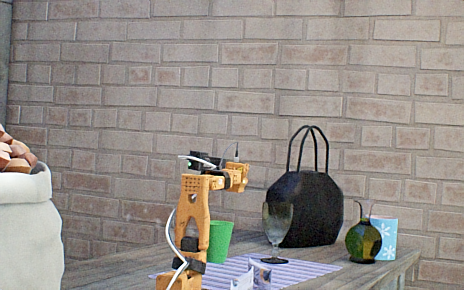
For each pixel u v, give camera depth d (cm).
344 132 261.9
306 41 268.4
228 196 279.7
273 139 273.0
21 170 120.0
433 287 248.8
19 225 118.4
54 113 312.8
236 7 279.6
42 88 315.6
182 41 288.9
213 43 283.5
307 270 197.0
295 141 269.6
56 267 128.3
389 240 221.4
